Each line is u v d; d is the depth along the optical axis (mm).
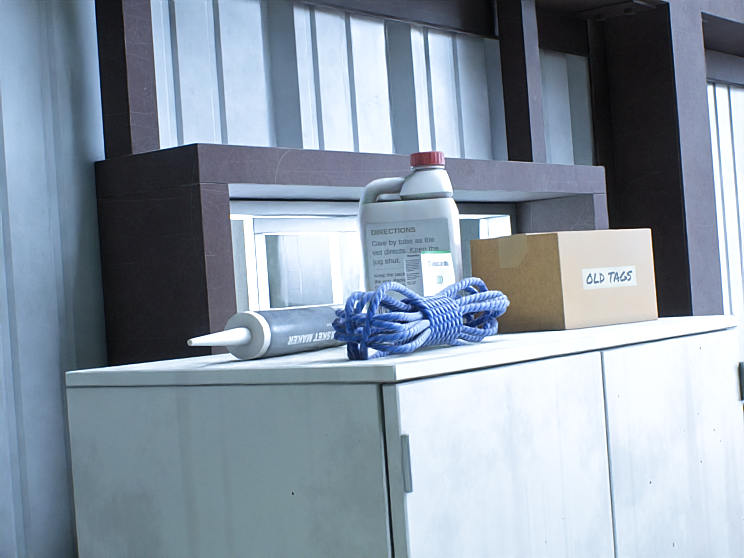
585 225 2380
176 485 1305
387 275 1664
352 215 2105
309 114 2082
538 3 2589
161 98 1839
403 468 1127
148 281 1676
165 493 1316
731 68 3368
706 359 1609
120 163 1702
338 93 2141
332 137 2123
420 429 1151
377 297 1220
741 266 3358
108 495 1371
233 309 1643
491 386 1241
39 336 1654
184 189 1629
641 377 1475
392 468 1136
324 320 1476
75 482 1405
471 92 2441
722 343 1648
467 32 2409
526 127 2450
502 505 1243
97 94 1750
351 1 2174
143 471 1335
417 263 1515
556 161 2664
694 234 2685
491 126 2542
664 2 2660
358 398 1154
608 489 1402
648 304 1683
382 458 1141
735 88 3392
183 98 1872
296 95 2067
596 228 2369
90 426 1385
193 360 1475
